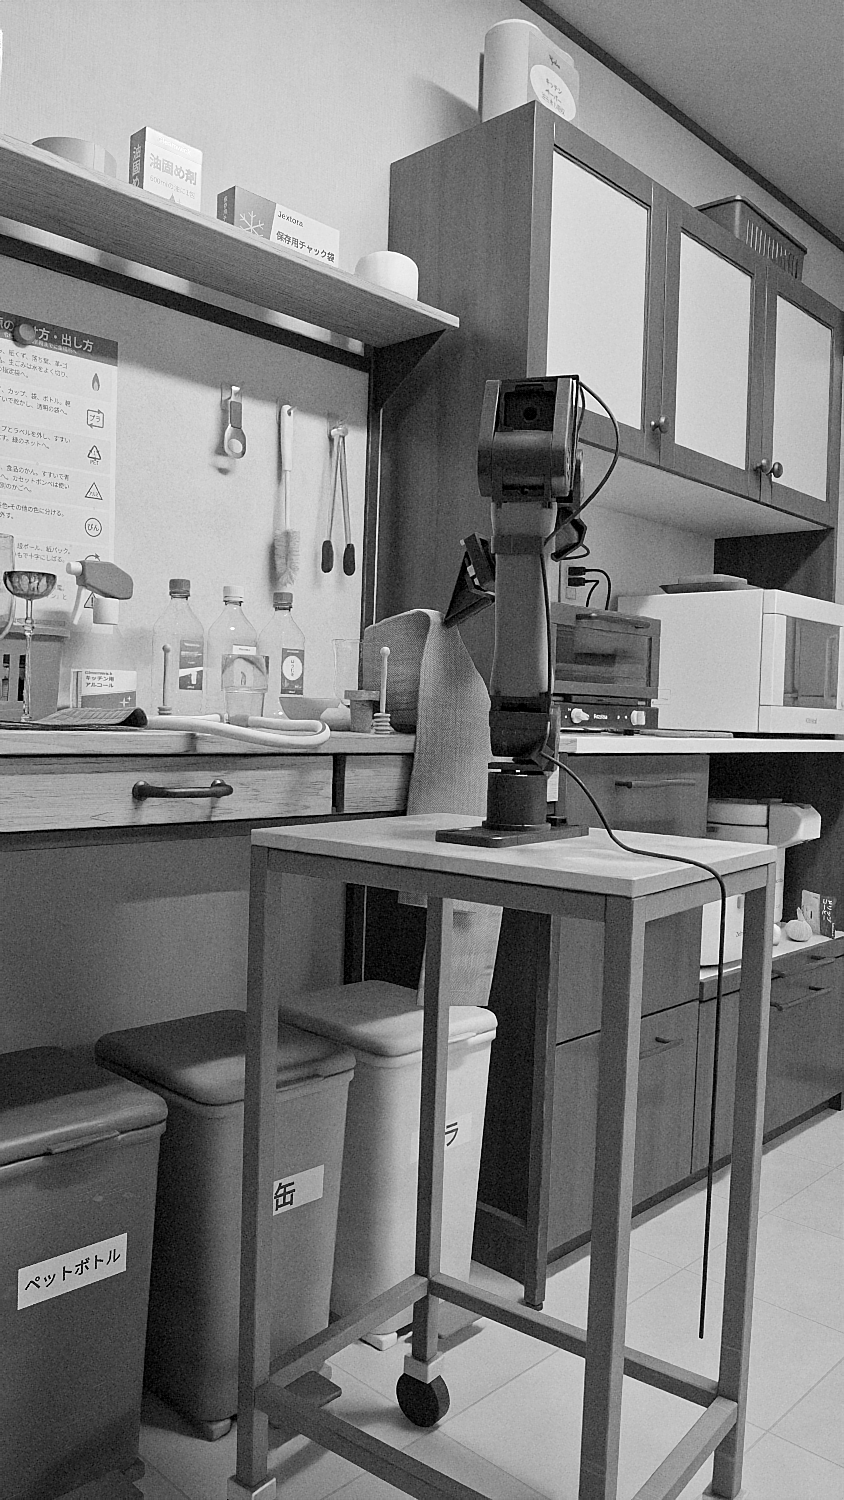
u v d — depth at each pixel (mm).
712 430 2199
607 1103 885
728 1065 2136
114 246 1526
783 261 2465
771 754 2724
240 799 1225
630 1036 880
